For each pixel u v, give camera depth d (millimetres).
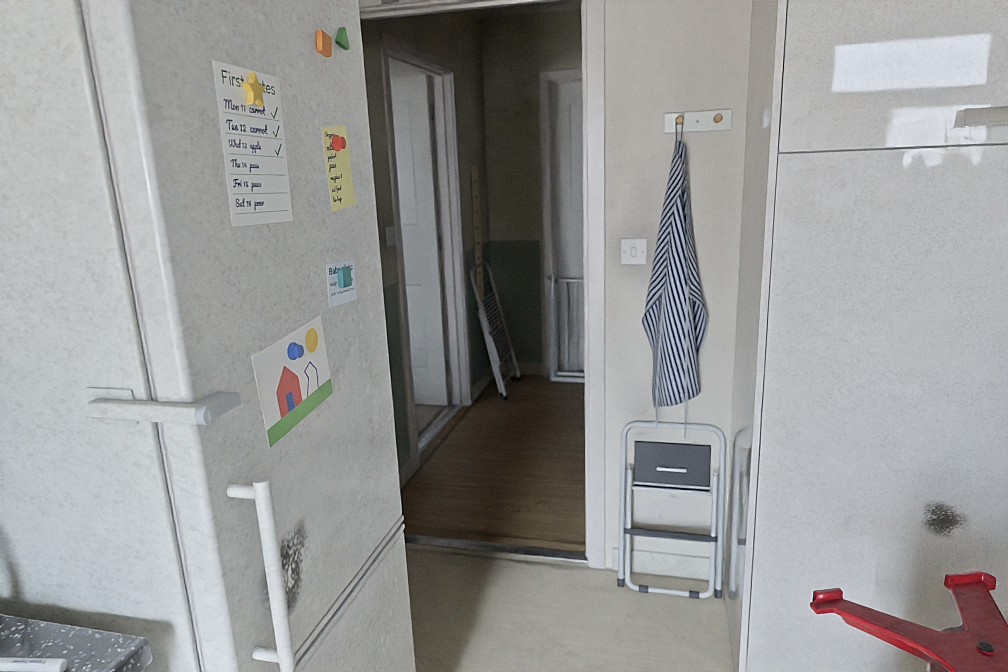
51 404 879
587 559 2576
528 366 4868
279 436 1016
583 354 4841
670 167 2114
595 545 2503
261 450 972
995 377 1513
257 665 976
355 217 1242
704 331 2181
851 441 1626
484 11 4324
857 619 1021
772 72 1491
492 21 4338
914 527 1641
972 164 1420
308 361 1092
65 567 951
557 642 2143
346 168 1202
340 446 1207
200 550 880
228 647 916
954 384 1537
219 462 882
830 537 1699
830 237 1523
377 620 1381
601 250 2220
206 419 798
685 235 2072
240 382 921
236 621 925
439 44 3618
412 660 1580
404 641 1528
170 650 942
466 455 3558
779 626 1795
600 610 2288
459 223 4018
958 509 1605
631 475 2339
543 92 4359
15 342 867
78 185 782
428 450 3641
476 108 4318
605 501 2462
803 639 1787
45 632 895
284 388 1026
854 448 1629
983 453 1560
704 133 2065
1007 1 1335
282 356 1018
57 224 804
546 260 4636
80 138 765
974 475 1577
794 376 1620
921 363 1543
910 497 1626
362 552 1305
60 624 910
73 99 754
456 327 4173
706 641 2121
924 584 1671
